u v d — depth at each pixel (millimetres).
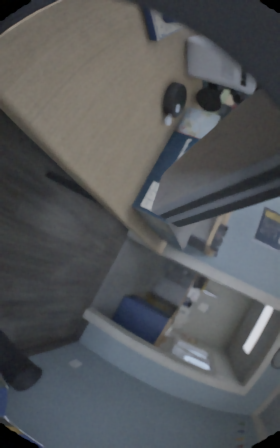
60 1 77
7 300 1104
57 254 1465
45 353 1562
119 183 354
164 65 293
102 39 163
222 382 1716
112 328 2182
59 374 1363
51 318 1686
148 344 2153
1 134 704
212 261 2193
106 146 278
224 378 1806
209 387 1744
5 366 791
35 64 122
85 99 202
